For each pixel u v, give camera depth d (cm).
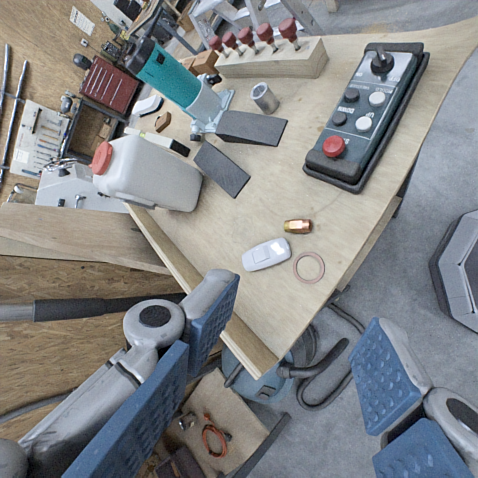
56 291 35.1
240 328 27.5
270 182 29.8
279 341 25.7
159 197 31.3
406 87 18.2
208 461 103.8
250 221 31.2
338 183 22.2
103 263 40.0
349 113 20.3
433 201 74.8
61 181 158.6
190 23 190.6
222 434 100.5
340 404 86.1
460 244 52.8
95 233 37.7
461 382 59.2
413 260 77.8
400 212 83.0
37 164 287.1
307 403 95.8
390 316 80.4
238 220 32.7
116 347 55.5
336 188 23.7
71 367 46.5
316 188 25.3
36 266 30.3
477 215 50.7
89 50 262.1
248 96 35.1
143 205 33.7
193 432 114.5
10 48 209.6
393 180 19.9
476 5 68.5
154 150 28.4
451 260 54.1
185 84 31.4
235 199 33.7
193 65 41.6
